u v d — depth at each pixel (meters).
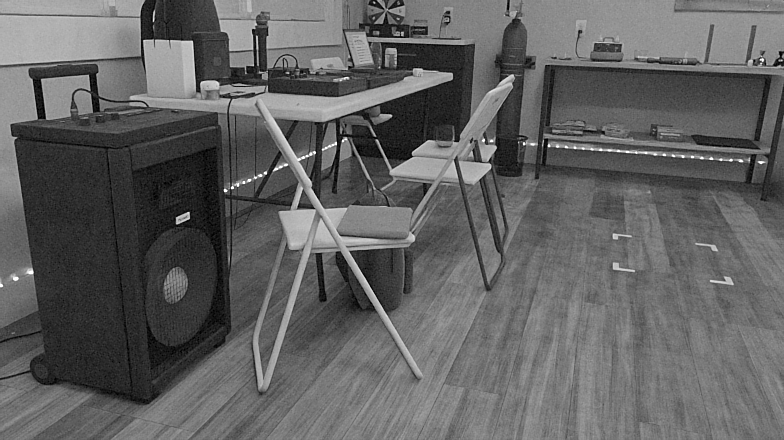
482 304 2.450
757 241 3.271
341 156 4.868
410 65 4.687
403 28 4.639
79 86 2.381
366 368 1.977
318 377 1.920
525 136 4.543
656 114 4.619
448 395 1.845
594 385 1.917
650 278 2.749
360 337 2.169
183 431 1.653
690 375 1.987
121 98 2.595
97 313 1.700
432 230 3.306
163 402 1.775
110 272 1.647
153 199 1.736
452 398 1.831
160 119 1.746
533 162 4.971
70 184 1.609
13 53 2.078
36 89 1.694
